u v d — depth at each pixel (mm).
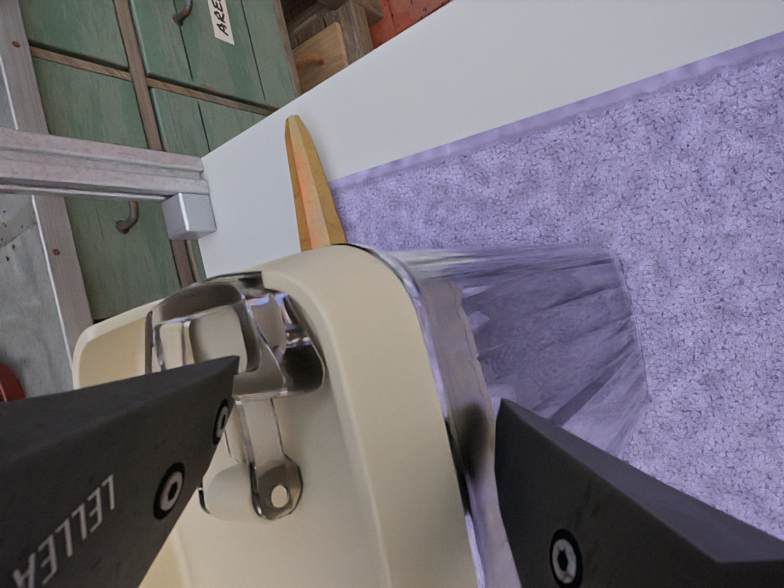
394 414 80
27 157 316
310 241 315
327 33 1200
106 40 665
